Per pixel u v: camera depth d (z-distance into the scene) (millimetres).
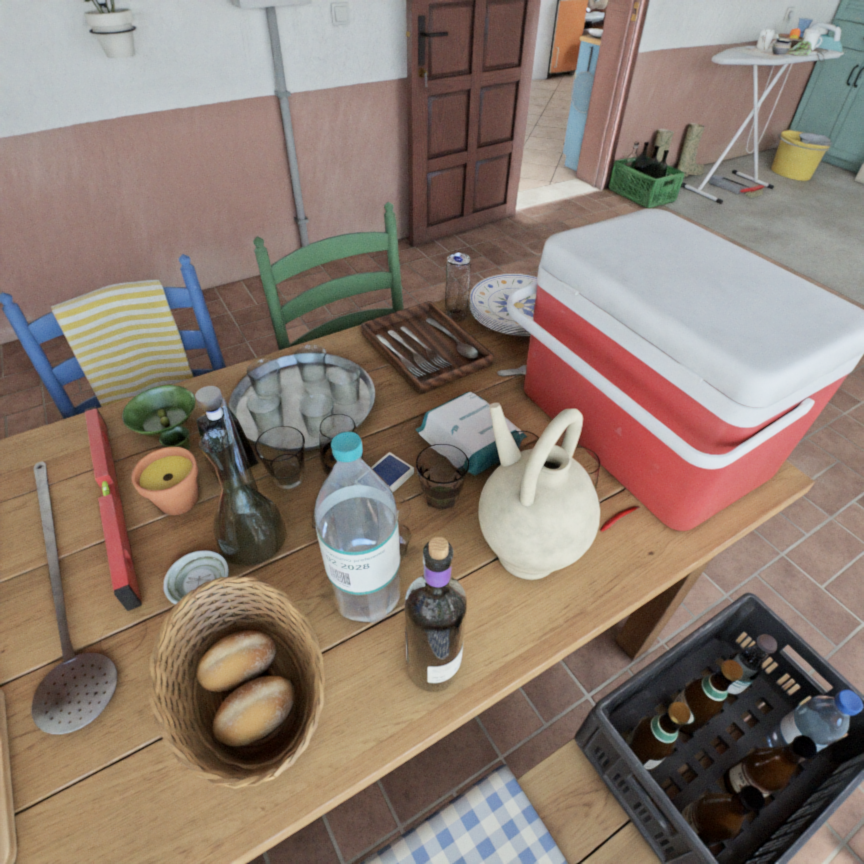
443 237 3335
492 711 1442
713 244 962
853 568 1764
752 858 828
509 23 2755
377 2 2470
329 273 3025
